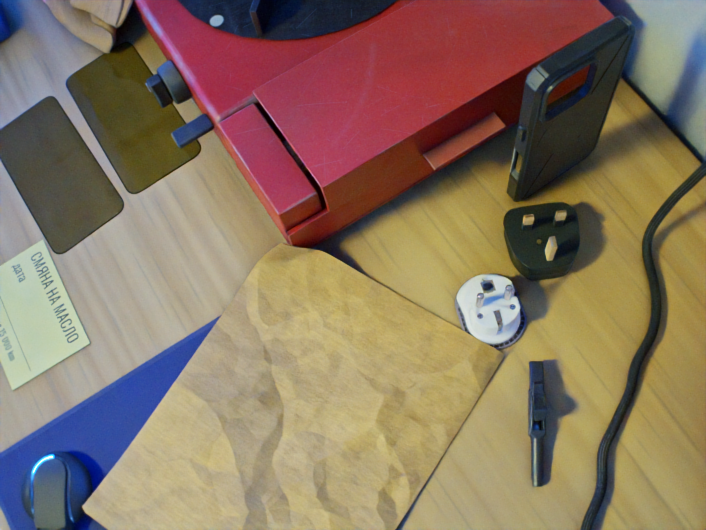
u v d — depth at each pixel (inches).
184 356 21.08
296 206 19.37
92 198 23.41
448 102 19.38
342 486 19.31
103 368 21.33
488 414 19.82
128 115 24.43
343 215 20.91
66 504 19.14
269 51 21.17
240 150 20.06
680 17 19.54
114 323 21.81
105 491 19.56
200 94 20.93
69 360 21.52
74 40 25.97
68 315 22.00
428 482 19.33
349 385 20.39
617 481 18.81
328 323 21.12
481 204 22.03
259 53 21.18
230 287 21.86
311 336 21.00
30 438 20.62
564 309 20.64
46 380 21.37
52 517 19.01
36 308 22.19
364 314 21.12
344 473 19.43
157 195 23.22
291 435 19.93
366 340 20.84
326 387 20.38
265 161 19.85
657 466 18.82
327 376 20.51
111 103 24.70
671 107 22.39
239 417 20.25
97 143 24.19
